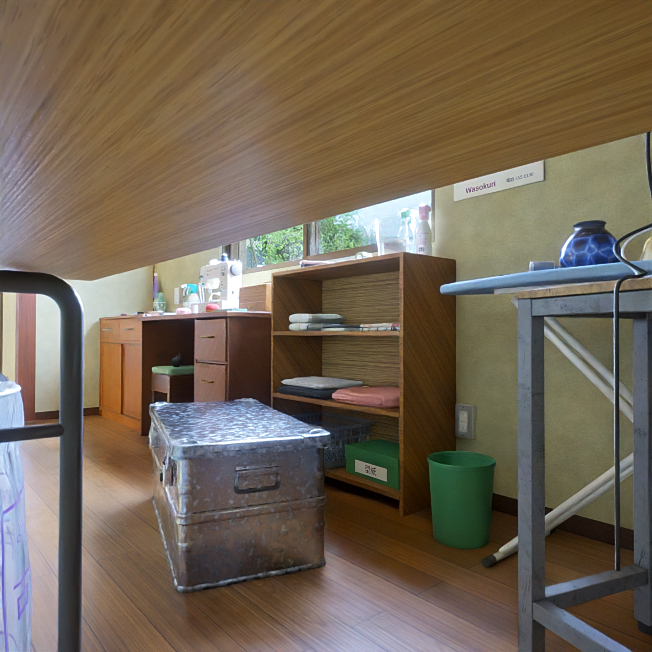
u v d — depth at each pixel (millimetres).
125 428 3336
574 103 136
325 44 109
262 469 1285
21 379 3572
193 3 95
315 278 2423
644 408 1055
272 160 181
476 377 1858
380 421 2212
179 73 121
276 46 109
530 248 1704
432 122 149
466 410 1855
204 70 120
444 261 1882
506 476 1763
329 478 2188
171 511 1283
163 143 165
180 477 1226
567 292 852
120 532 1587
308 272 2189
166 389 2933
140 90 129
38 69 119
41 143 166
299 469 1334
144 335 3092
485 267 1833
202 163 185
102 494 1963
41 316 3657
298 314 2253
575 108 139
